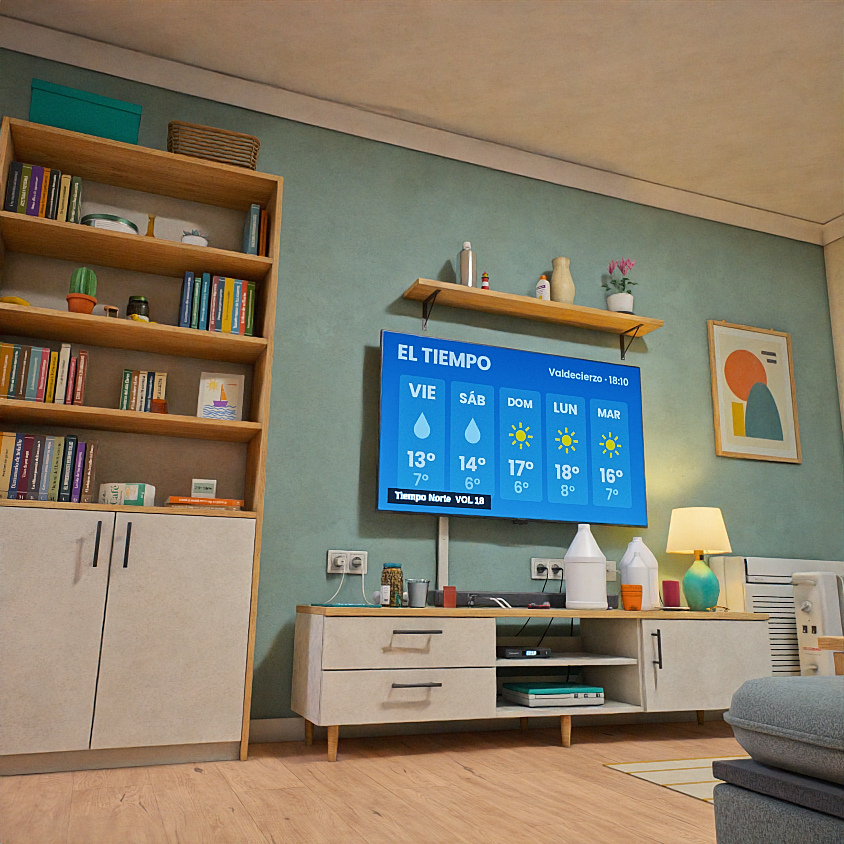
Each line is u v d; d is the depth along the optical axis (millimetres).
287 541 2902
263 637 2802
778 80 3106
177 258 2755
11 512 2316
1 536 2294
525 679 3084
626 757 2578
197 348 2775
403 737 2857
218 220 3032
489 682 2613
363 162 3349
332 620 2458
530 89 3173
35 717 2236
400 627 2536
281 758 2463
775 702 835
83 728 2275
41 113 2605
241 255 2744
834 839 747
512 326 3467
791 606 3468
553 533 3333
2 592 2267
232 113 3167
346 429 3077
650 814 1901
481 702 2589
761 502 3799
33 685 2250
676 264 3905
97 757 2298
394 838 1672
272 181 2851
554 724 3145
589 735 2976
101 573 2372
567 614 2768
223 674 2444
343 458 3049
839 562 3631
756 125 3395
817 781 812
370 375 3163
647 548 3251
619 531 3461
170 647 2403
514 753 2601
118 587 2382
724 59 2989
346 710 2419
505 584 3201
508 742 2797
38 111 2602
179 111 3084
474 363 3242
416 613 2560
